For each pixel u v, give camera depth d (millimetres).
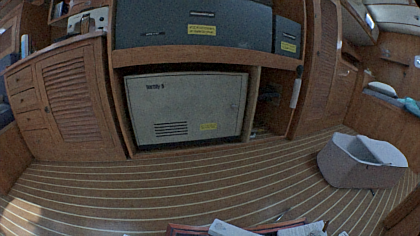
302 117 923
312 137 986
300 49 683
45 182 404
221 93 728
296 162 718
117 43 474
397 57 655
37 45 478
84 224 304
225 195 541
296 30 614
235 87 731
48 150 537
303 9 533
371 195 336
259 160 759
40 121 454
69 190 428
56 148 553
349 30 1068
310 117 965
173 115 720
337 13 559
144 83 607
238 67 865
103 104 549
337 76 844
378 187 348
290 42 646
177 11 473
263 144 915
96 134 609
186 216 439
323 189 494
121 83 616
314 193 486
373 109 806
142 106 655
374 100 780
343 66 837
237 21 550
